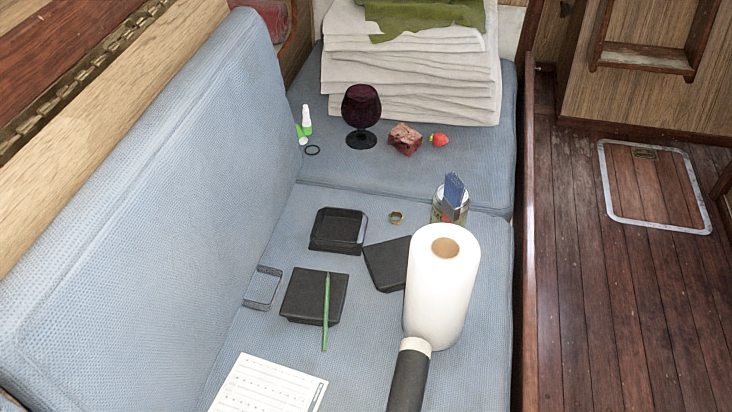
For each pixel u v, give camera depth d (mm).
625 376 1308
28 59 525
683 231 1645
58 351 488
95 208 542
